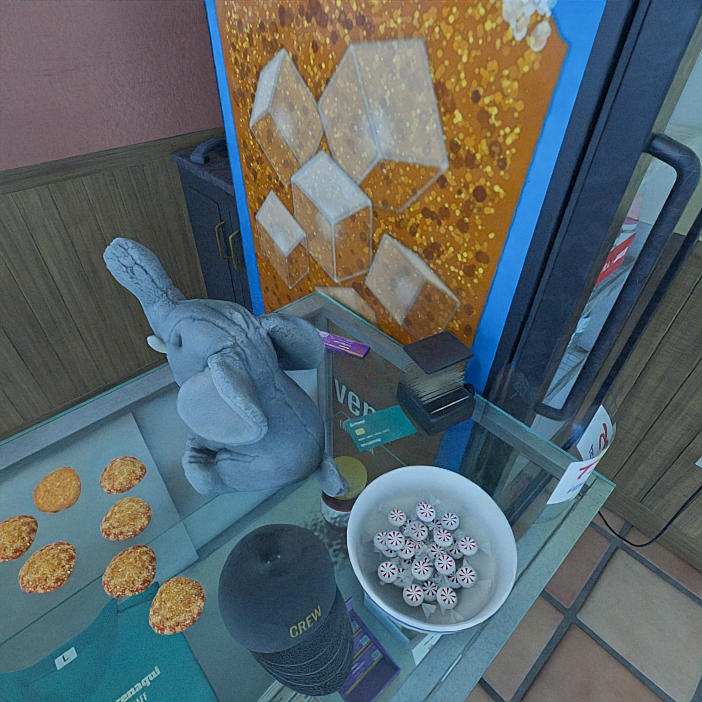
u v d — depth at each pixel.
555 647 1.226
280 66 0.680
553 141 0.442
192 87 1.455
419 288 0.674
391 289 0.722
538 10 0.402
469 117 0.495
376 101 0.578
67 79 1.226
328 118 0.655
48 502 0.504
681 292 1.083
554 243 0.500
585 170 0.443
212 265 1.668
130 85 1.334
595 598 1.321
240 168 0.897
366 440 0.592
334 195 0.722
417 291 0.680
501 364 0.623
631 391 1.290
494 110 0.472
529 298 0.546
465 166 0.526
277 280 0.993
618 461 1.427
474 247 0.568
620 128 0.399
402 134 0.571
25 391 1.572
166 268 1.708
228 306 0.444
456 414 0.596
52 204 1.346
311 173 0.740
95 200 1.421
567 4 0.385
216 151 1.496
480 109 0.482
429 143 0.548
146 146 1.442
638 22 0.364
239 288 1.590
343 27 0.565
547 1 0.394
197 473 0.494
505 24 0.427
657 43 0.355
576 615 1.288
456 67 0.481
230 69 0.775
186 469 0.496
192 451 0.504
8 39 1.109
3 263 1.335
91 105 1.293
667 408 1.235
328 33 0.586
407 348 0.582
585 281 0.487
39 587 0.441
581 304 0.525
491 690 1.152
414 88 0.529
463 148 0.517
